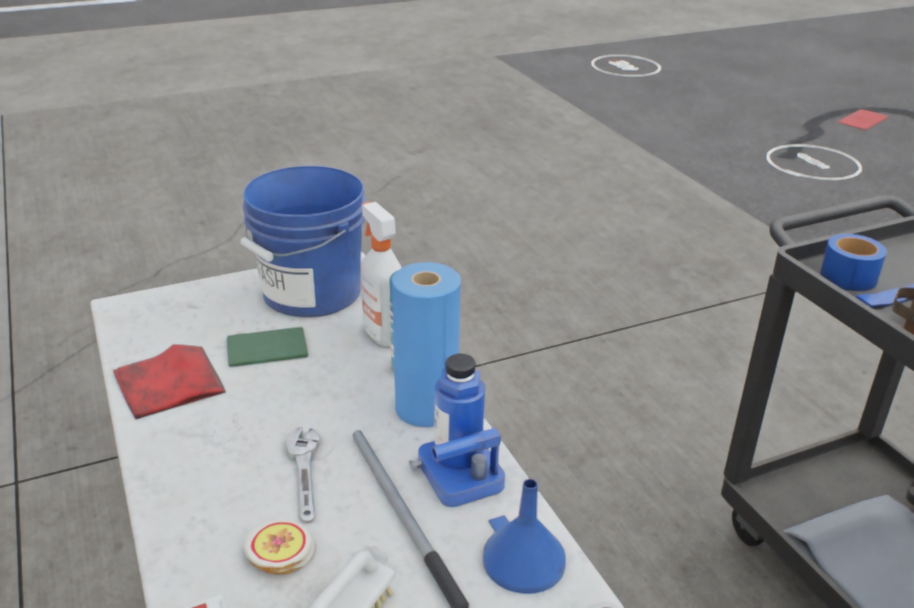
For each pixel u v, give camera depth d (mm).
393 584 1243
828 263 1840
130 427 1521
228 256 3549
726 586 2177
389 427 1531
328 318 1820
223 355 1705
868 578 1989
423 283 1467
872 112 5072
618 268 3509
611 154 4499
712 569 2222
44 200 3960
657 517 2370
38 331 3079
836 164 4428
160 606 1206
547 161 4412
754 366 2030
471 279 3421
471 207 3958
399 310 1427
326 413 1560
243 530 1325
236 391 1610
